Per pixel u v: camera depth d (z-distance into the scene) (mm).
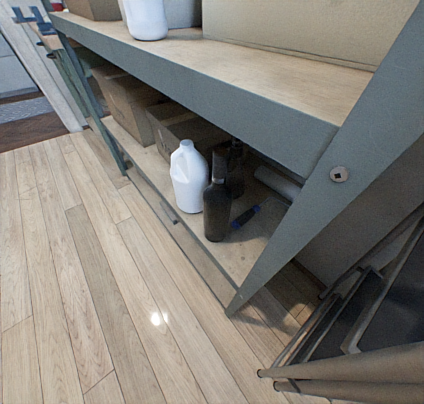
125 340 802
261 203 612
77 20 526
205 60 220
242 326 835
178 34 353
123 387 707
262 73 185
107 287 946
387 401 181
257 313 869
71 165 1610
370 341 242
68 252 1073
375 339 244
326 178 130
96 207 1297
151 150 858
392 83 82
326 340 428
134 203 1321
